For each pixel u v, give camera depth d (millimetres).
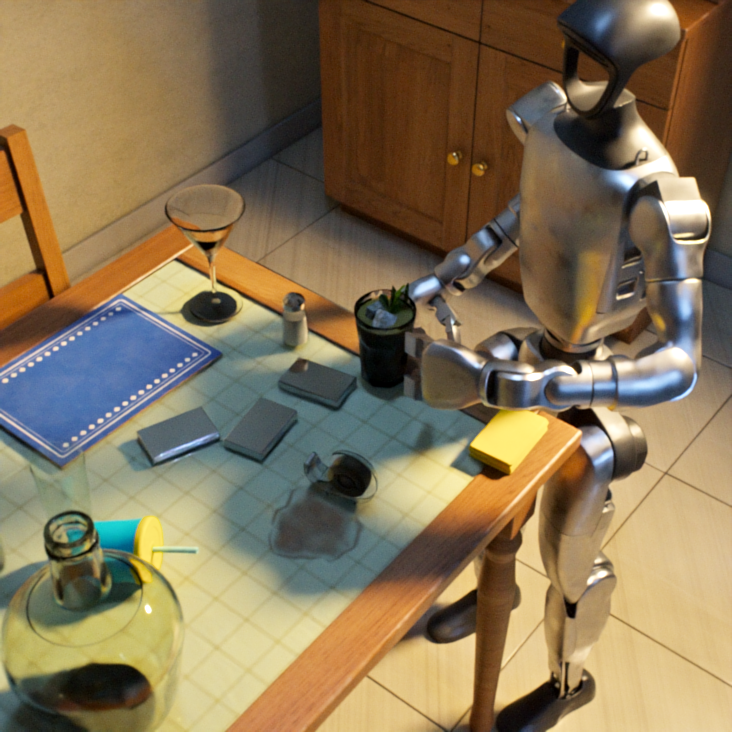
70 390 1729
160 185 3253
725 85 2674
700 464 2673
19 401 1711
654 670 2280
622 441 1741
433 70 2811
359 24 2876
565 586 1915
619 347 2961
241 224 3323
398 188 3095
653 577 2440
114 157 3072
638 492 2610
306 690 1376
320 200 3414
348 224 3329
